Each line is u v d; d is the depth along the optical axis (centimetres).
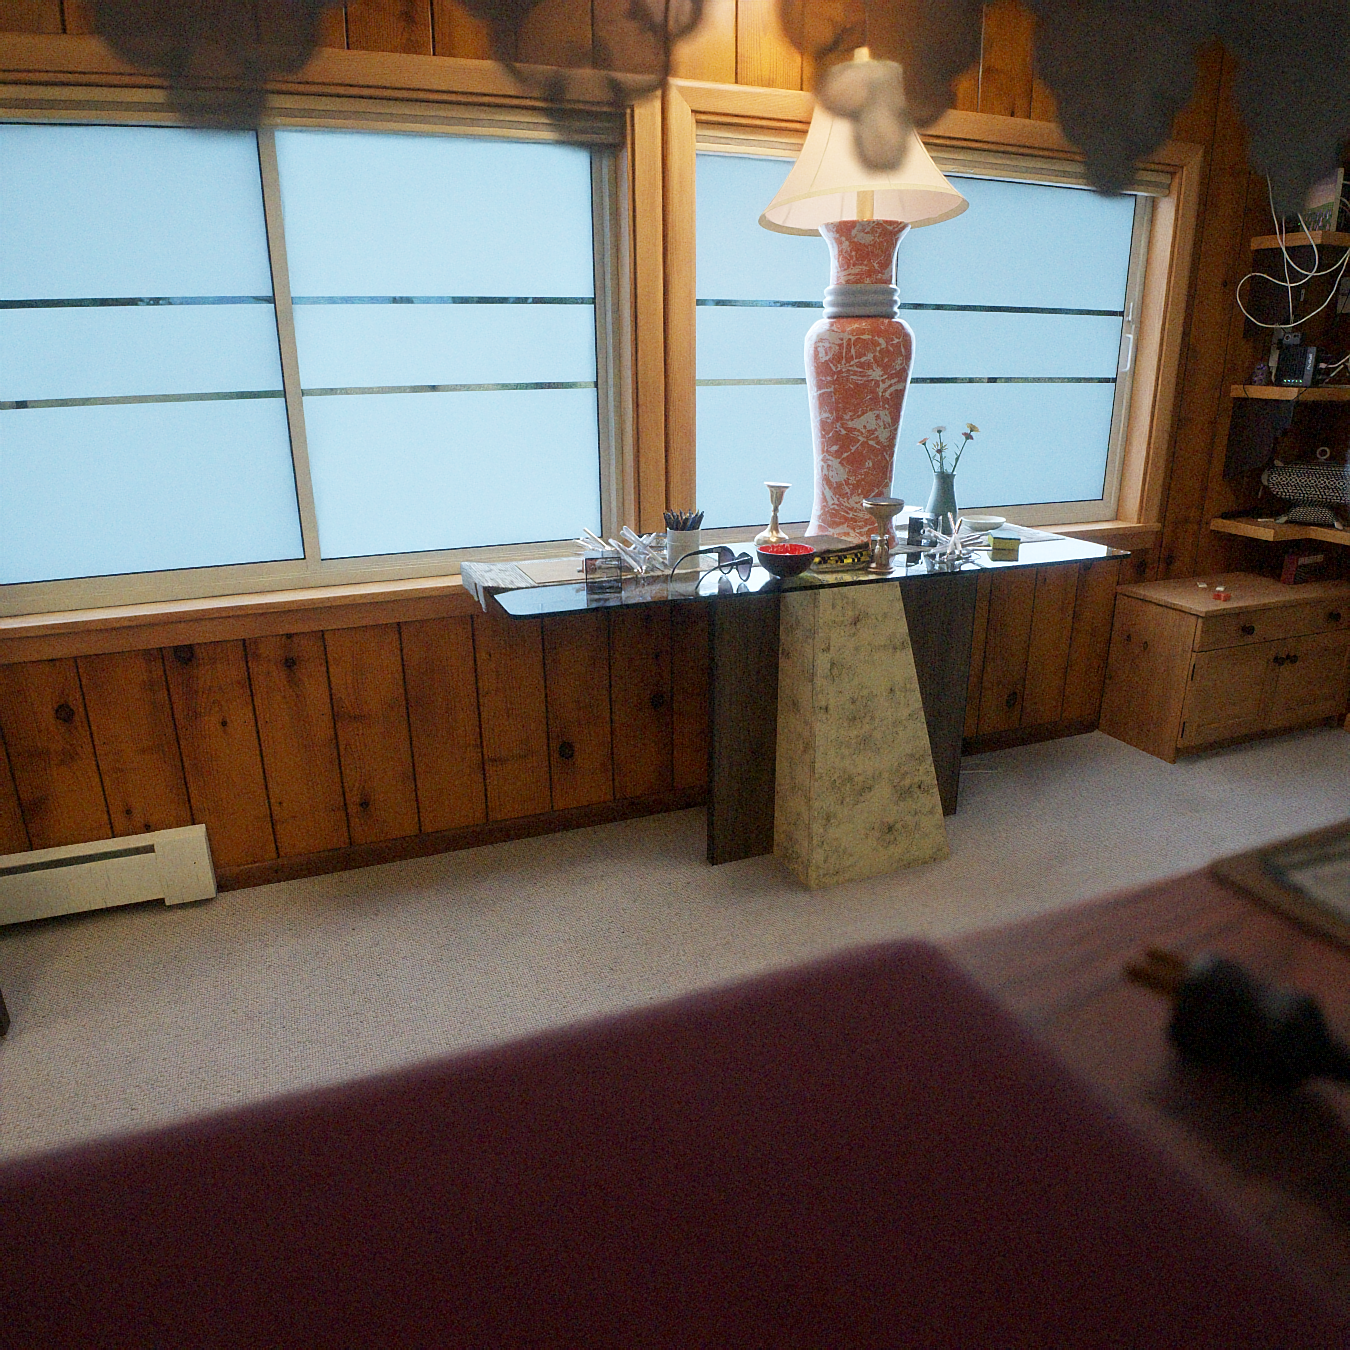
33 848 215.9
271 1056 178.2
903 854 242.4
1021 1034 25.2
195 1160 21.2
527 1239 19.3
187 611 211.6
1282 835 257.5
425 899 231.6
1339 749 313.9
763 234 251.5
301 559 229.6
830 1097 23.1
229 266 205.6
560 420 246.6
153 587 218.3
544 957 209.0
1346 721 328.5
